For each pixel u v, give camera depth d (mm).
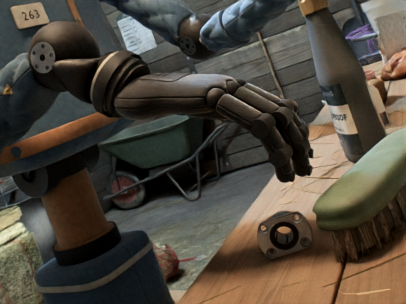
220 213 3673
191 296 446
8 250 2574
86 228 955
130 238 984
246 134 4690
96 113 911
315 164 724
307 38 4413
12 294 2495
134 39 5030
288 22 4464
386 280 354
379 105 782
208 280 468
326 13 663
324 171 675
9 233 2682
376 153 482
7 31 872
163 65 4947
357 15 4187
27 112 549
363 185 415
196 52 1075
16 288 2531
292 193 635
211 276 475
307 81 4441
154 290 963
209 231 3364
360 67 641
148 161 4413
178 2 1129
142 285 944
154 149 4330
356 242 405
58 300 923
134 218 4374
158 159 4370
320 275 400
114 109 501
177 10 1111
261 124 431
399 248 394
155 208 4463
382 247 407
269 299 391
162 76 491
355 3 4180
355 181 428
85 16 1033
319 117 1050
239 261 487
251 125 435
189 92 459
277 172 433
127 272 927
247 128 439
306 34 4413
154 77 491
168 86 473
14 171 852
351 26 4223
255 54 4597
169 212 4181
